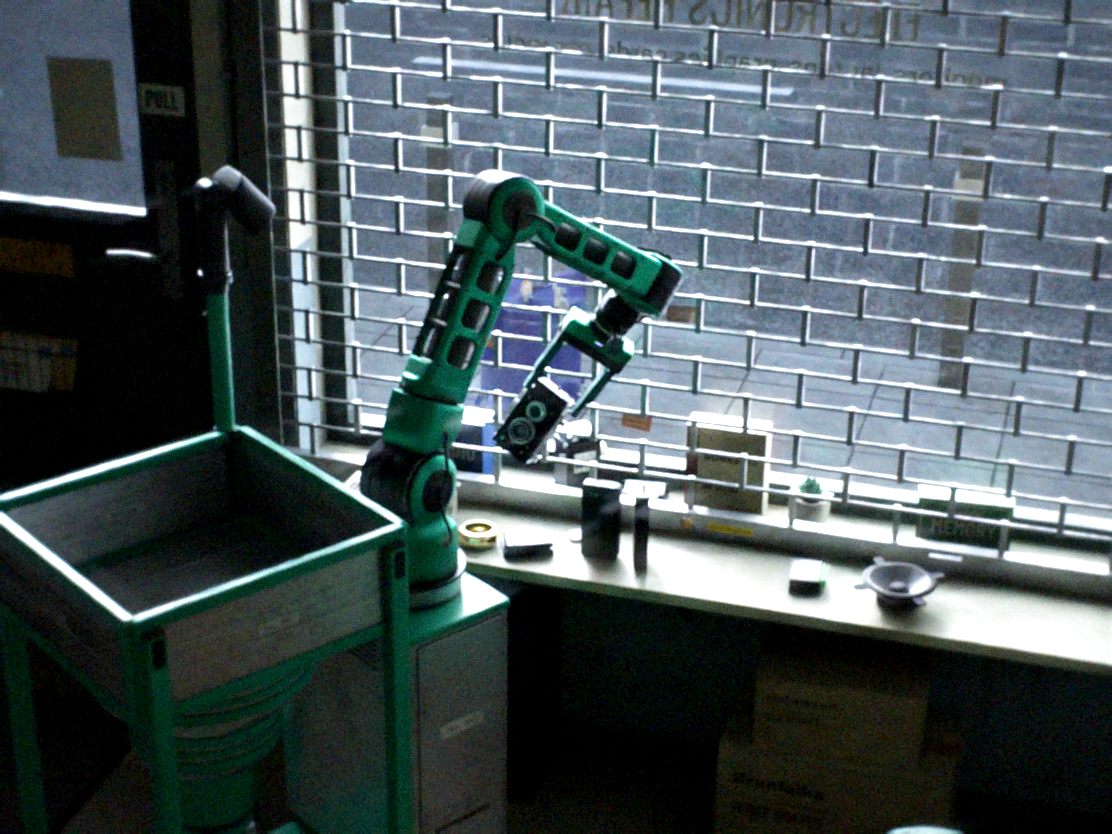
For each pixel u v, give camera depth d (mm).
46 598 2683
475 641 2986
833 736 3504
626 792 3858
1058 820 3718
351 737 3111
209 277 2934
